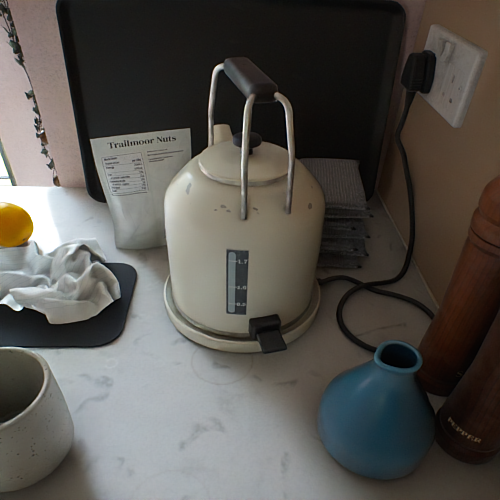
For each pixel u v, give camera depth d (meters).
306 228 0.427
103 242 0.658
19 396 0.413
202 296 0.467
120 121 0.678
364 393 0.365
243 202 0.391
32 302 0.517
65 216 0.710
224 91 0.661
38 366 0.375
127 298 0.561
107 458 0.402
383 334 0.528
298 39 0.629
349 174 0.604
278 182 0.419
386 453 0.362
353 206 0.556
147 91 0.657
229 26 0.618
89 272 0.540
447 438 0.407
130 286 0.579
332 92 0.666
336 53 0.639
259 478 0.391
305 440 0.420
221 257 0.422
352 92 0.667
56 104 0.691
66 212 0.719
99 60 0.635
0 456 0.331
